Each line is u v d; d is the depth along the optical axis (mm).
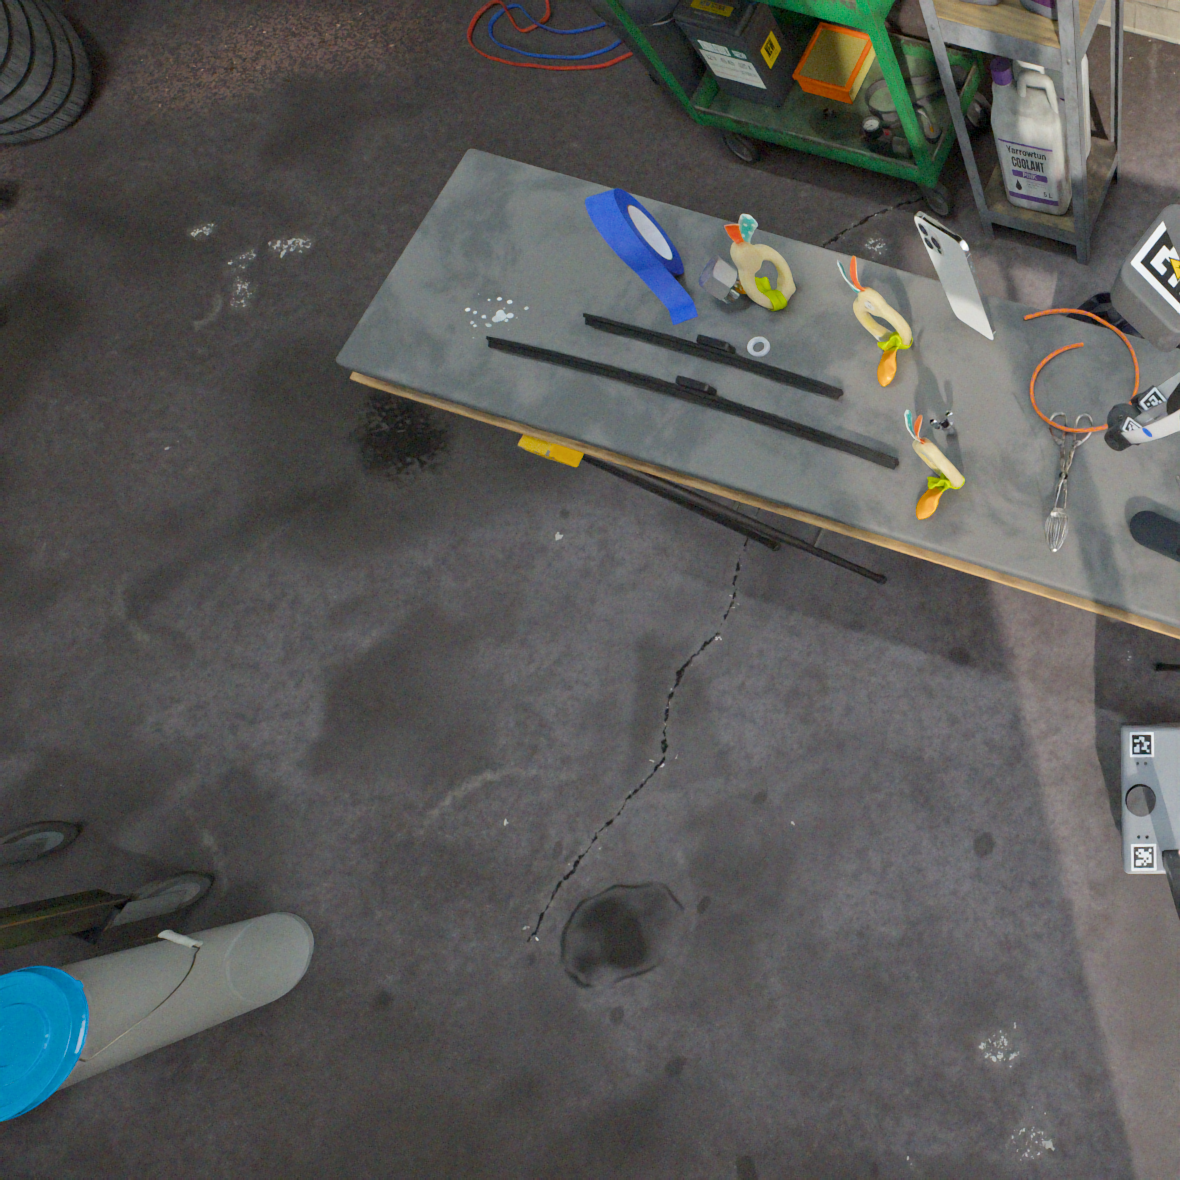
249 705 1289
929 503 582
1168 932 1207
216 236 1518
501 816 1246
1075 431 607
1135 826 1096
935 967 1193
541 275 651
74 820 1241
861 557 1359
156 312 1475
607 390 625
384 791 1255
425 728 1281
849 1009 1178
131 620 1324
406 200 1542
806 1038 1167
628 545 1362
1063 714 1292
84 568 1347
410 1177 1119
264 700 1291
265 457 1401
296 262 1504
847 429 617
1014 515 599
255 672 1303
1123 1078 1156
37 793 1251
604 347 634
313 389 1436
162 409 1424
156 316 1473
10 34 1448
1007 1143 1134
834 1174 1123
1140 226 1535
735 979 1187
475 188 673
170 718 1283
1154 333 248
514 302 645
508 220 665
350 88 1611
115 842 1233
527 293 647
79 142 1573
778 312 644
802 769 1267
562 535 1367
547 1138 1132
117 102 1599
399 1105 1142
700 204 1543
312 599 1335
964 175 1564
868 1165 1126
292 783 1257
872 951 1198
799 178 1560
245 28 1649
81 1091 1145
